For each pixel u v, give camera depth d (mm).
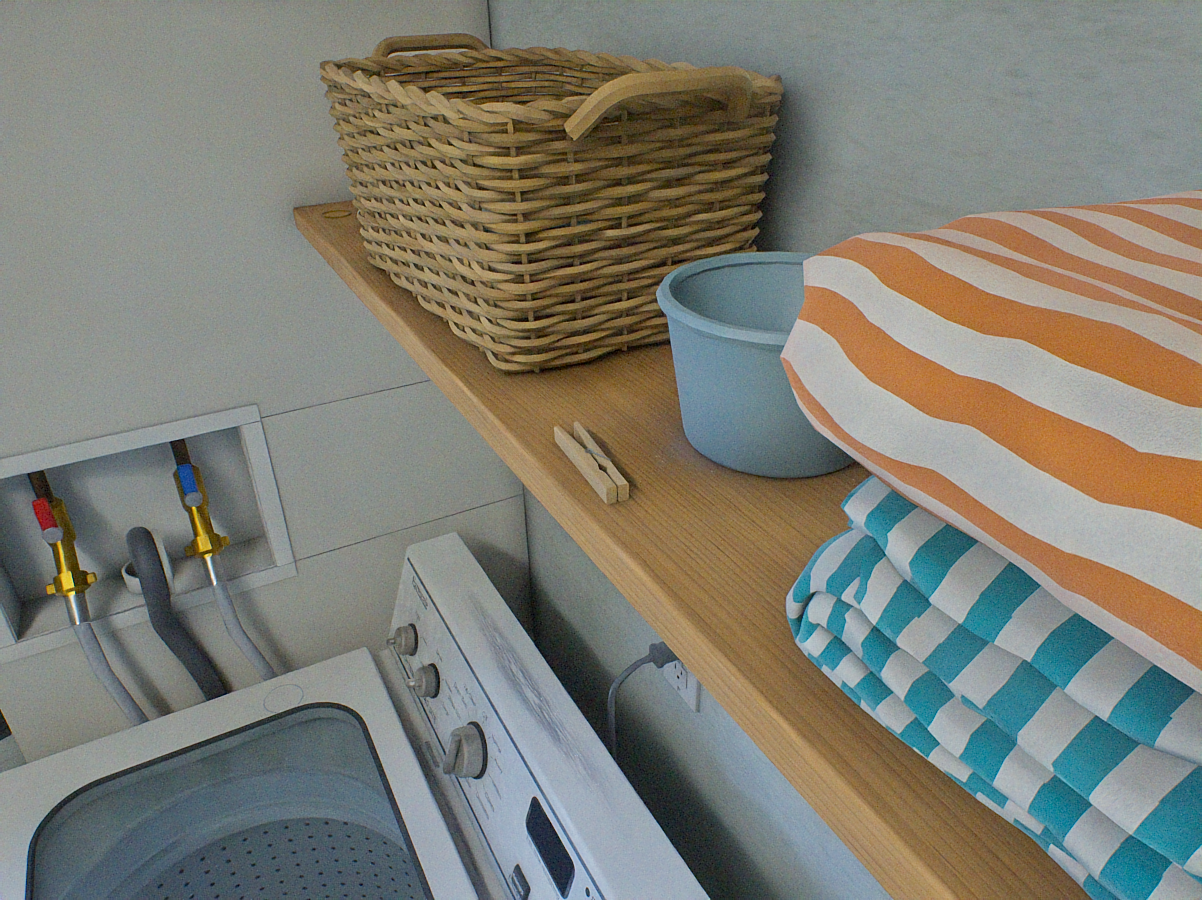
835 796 288
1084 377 196
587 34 833
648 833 803
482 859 967
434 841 955
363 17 959
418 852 943
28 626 1090
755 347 401
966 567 269
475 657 1014
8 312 914
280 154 977
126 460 1120
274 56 933
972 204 496
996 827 268
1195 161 387
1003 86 461
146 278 965
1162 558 176
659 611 375
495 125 475
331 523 1211
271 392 1089
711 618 356
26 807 1003
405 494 1250
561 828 825
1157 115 396
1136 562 180
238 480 1206
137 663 1159
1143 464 183
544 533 1318
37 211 889
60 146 875
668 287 457
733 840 992
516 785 906
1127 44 400
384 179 670
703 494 441
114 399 1003
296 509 1176
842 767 289
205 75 909
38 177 877
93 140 886
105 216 920
